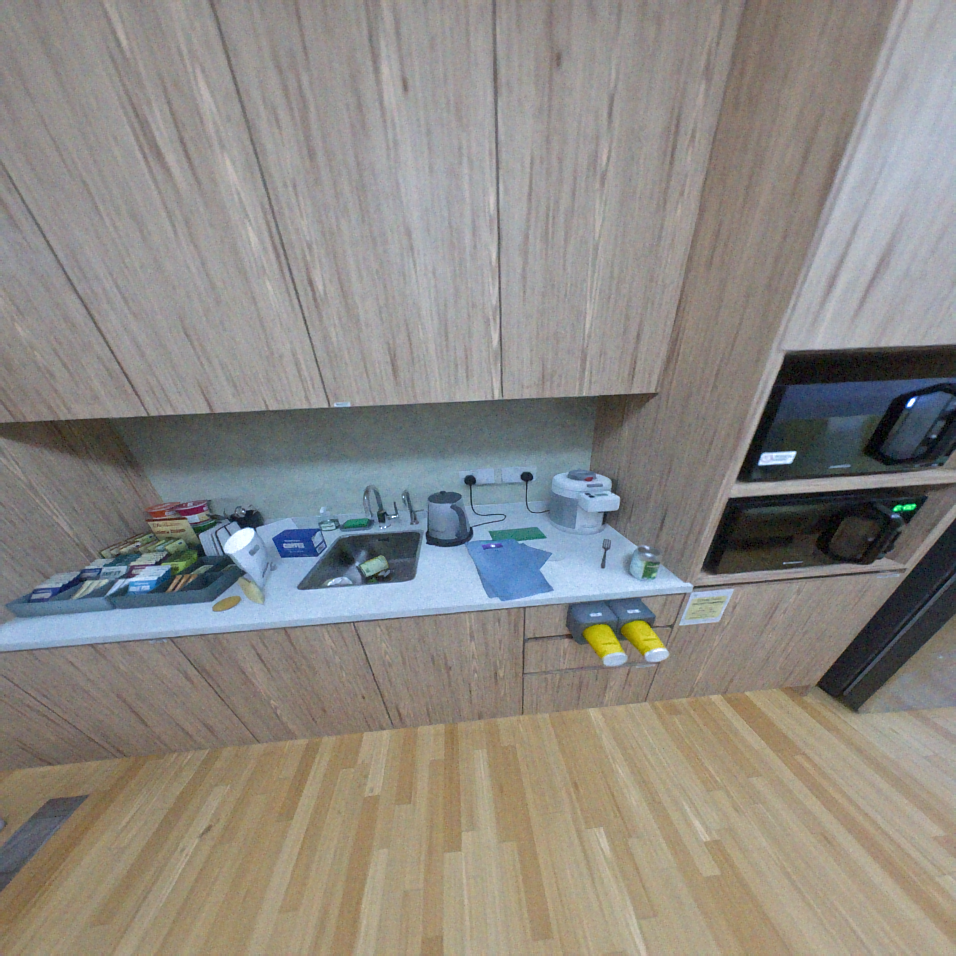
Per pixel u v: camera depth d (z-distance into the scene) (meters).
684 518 0.715
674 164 0.554
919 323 0.486
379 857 0.733
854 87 0.365
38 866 0.744
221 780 0.902
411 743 0.977
